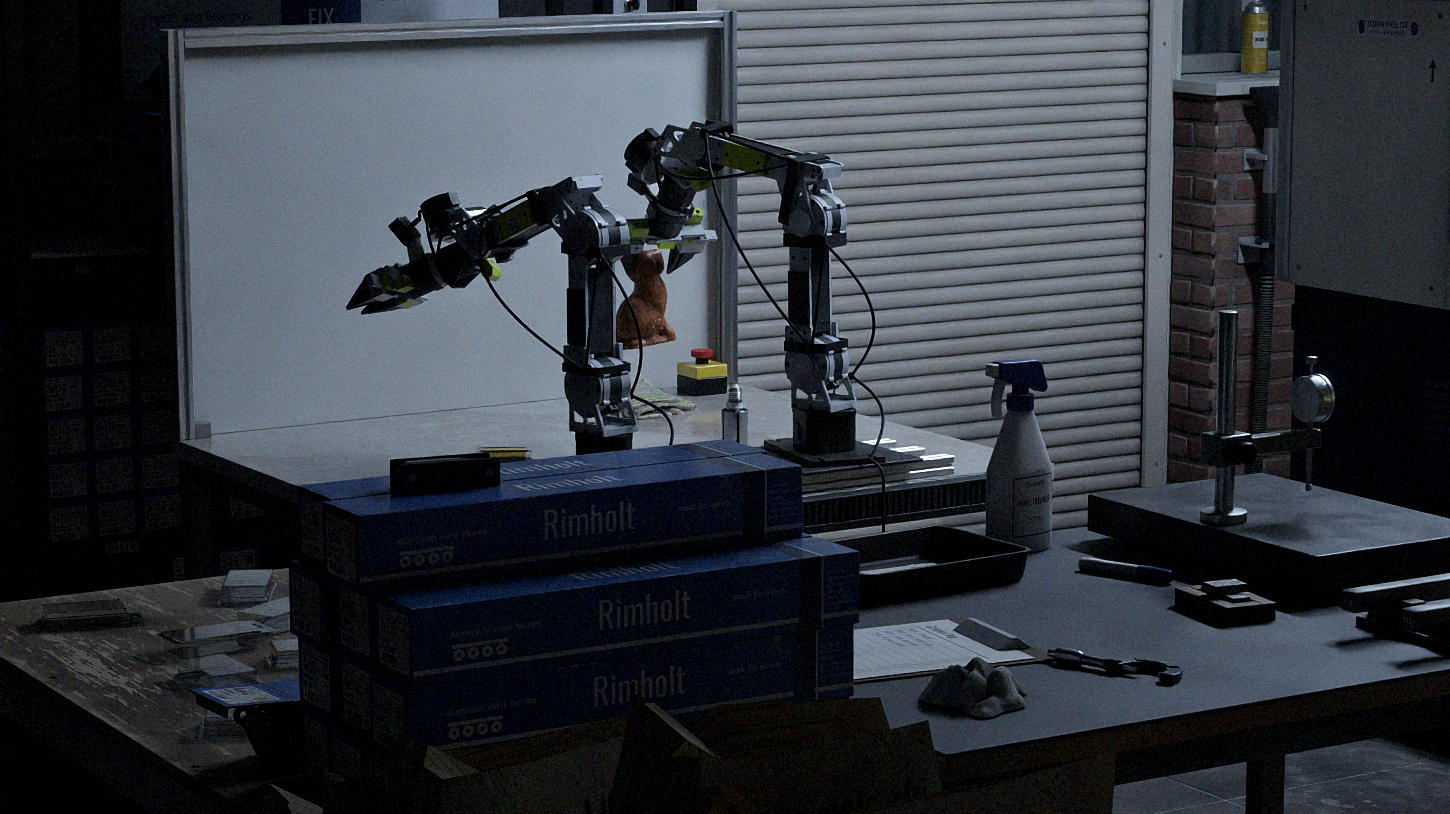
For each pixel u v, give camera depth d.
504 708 3.192
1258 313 7.972
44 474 5.758
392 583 3.212
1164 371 7.953
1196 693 3.662
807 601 3.353
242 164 5.688
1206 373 7.926
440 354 5.940
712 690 3.310
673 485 3.358
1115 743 3.533
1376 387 6.430
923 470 5.318
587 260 5.039
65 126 6.475
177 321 5.632
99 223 6.237
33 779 5.802
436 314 5.925
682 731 0.978
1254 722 3.628
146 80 6.072
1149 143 7.841
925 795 1.000
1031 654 3.827
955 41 7.548
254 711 3.393
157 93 6.078
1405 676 3.735
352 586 3.210
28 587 5.754
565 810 1.145
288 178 5.737
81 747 3.662
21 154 5.639
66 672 3.811
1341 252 6.432
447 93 5.875
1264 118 7.817
